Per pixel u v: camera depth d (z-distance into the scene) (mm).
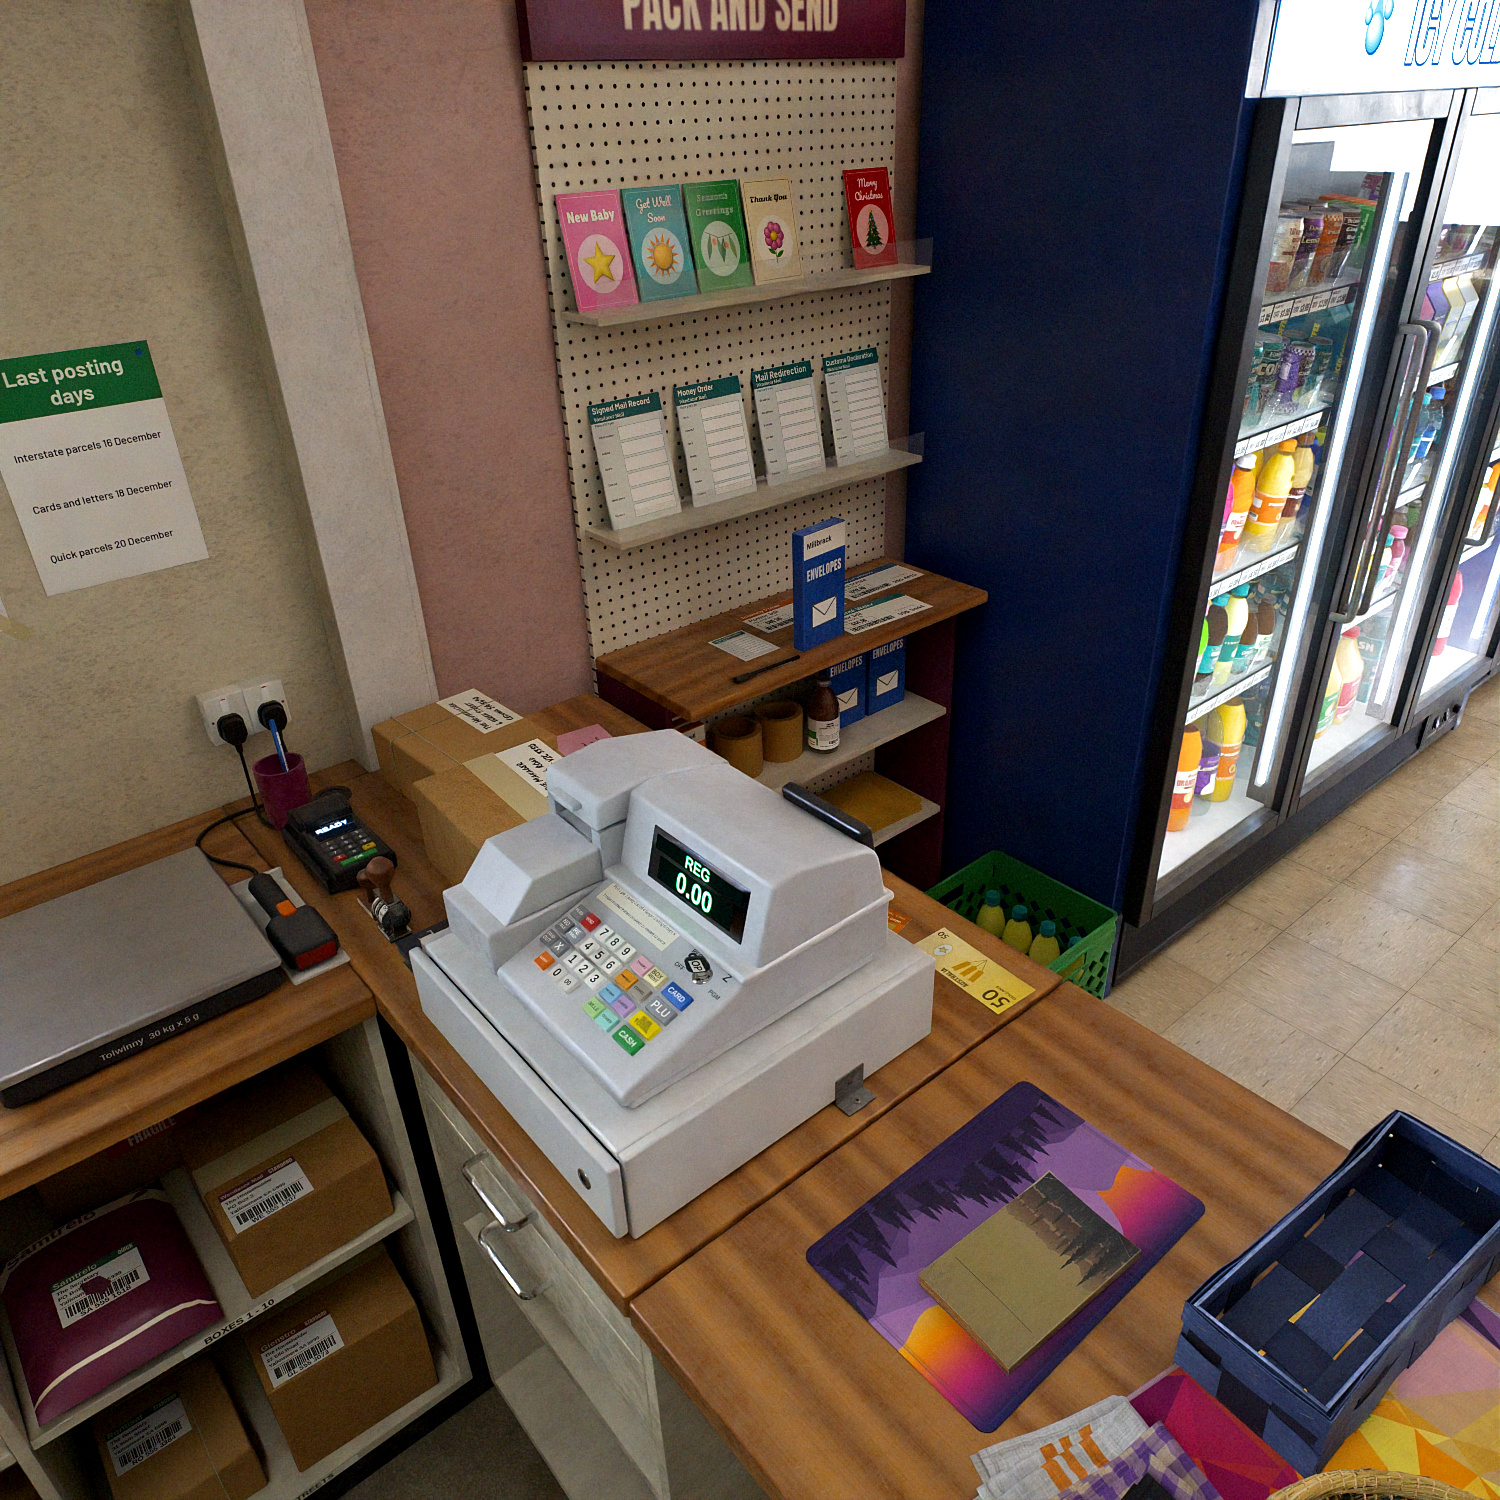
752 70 1861
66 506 1469
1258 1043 2492
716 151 1873
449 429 1769
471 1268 1632
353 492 1639
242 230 1430
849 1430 897
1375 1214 1047
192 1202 1605
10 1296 1437
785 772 2286
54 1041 1227
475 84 1604
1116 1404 896
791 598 2313
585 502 1961
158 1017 1269
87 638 1545
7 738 1527
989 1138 1141
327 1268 1517
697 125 1834
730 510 2042
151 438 1504
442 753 1667
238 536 1623
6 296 1350
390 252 1614
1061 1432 887
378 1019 2105
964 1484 859
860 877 1121
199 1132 1561
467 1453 1785
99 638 1555
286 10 1368
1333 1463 861
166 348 1478
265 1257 1454
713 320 1993
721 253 1923
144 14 1335
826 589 2066
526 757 1586
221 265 1483
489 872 1207
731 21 1785
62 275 1377
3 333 1361
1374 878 2993
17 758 1544
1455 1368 922
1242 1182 1087
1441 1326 942
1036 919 2598
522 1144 1156
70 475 1459
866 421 2282
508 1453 1783
